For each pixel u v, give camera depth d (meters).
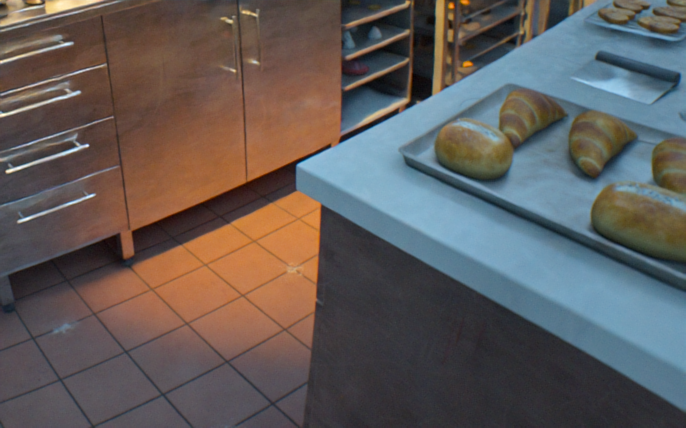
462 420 0.611
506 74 0.944
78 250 2.159
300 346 1.569
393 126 0.852
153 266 2.022
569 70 0.910
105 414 1.439
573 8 3.006
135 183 1.940
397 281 0.691
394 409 0.722
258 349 1.589
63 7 1.715
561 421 0.494
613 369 0.442
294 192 2.320
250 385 1.467
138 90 1.873
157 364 1.594
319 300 0.852
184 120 1.974
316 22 2.151
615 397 0.445
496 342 0.557
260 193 2.351
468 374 0.597
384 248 0.704
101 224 1.915
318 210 2.181
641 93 0.778
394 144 0.804
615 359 0.422
